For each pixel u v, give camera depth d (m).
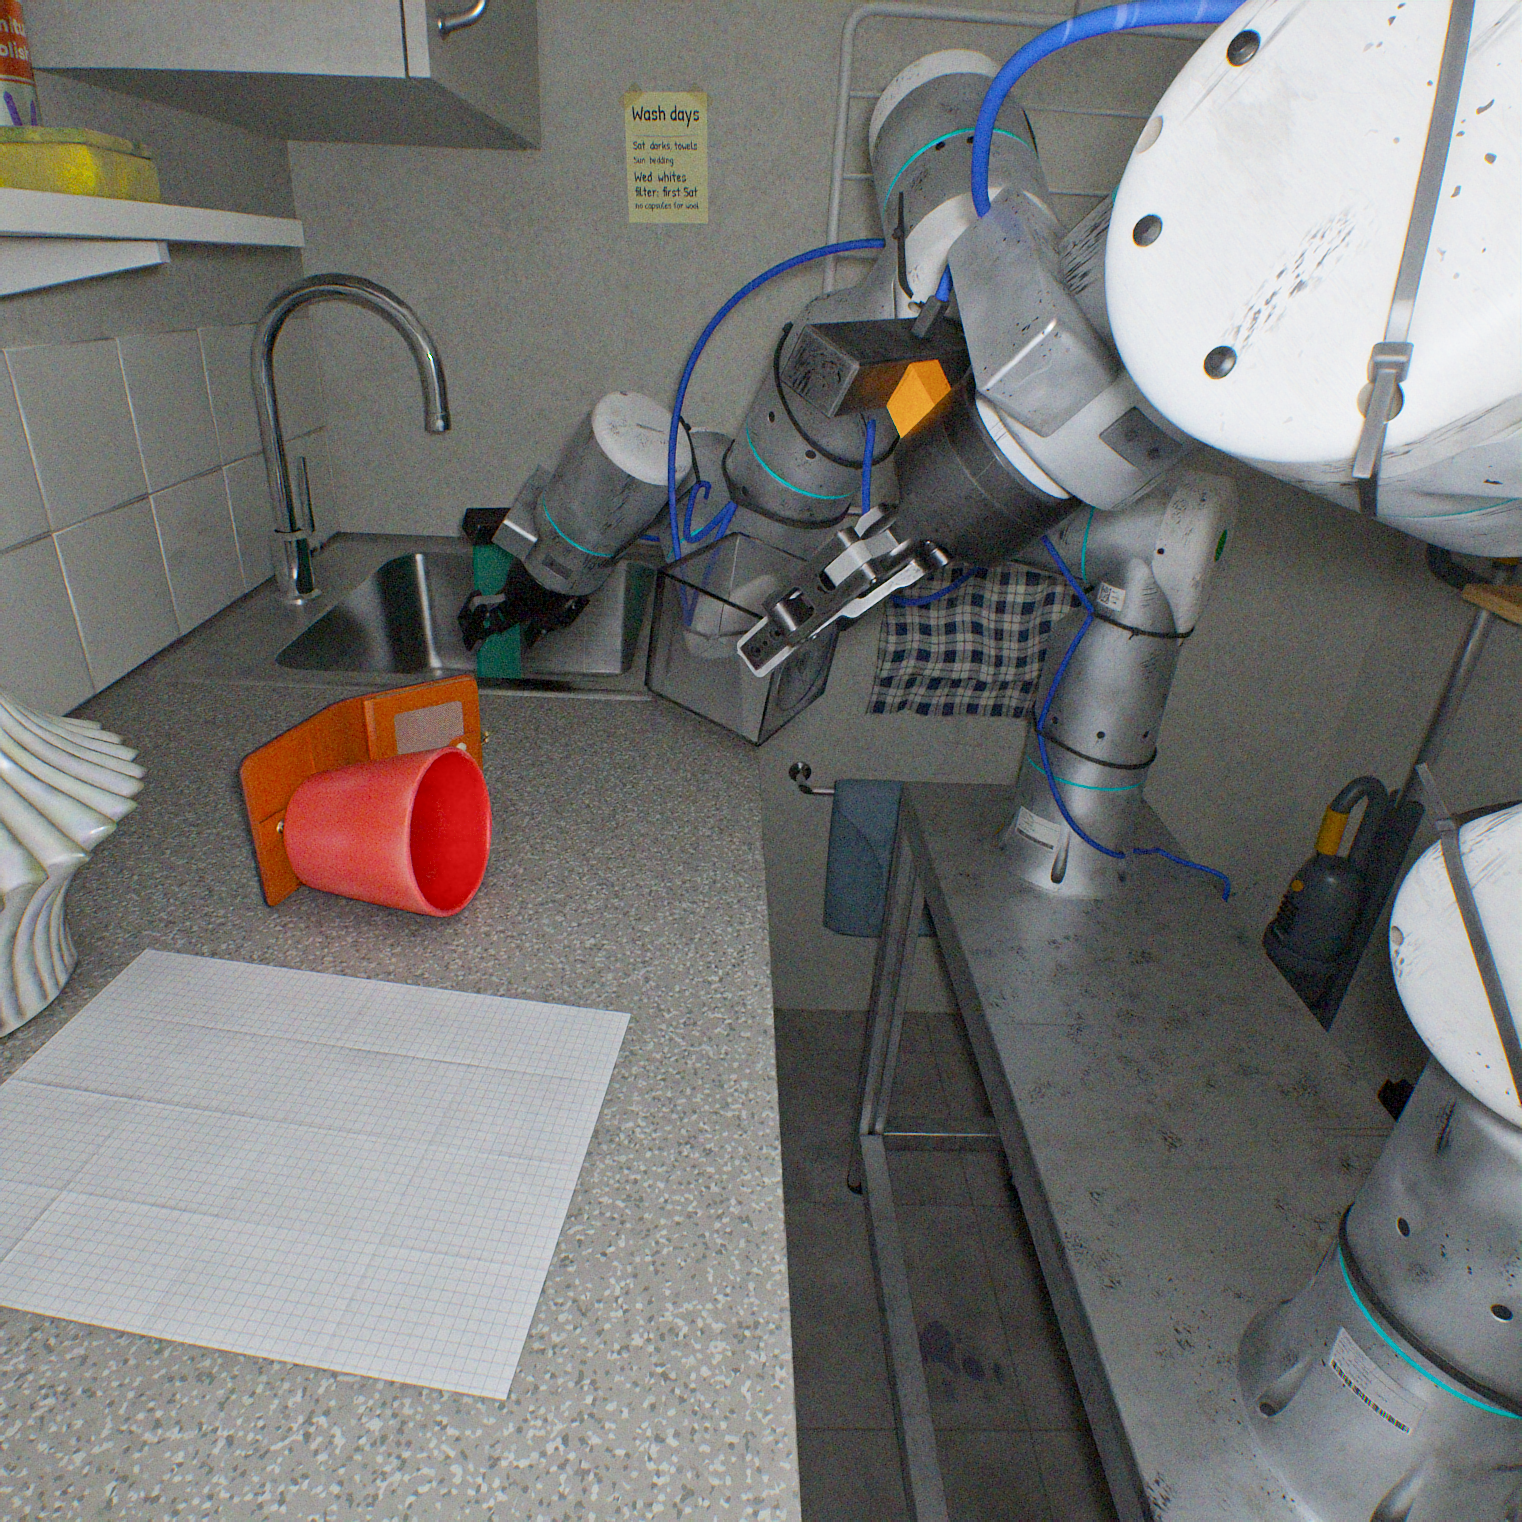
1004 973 0.858
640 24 1.142
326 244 1.247
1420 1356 0.426
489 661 1.180
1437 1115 0.416
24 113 0.590
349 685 0.909
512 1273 0.388
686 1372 0.357
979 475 0.382
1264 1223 0.632
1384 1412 0.446
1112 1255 0.607
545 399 1.340
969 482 0.386
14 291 0.572
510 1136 0.451
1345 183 0.167
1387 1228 0.441
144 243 0.561
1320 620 1.499
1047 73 1.167
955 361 0.445
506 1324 0.369
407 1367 0.352
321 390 1.325
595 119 1.187
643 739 0.842
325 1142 0.441
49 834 0.446
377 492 1.396
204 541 1.039
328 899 0.611
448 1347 0.359
